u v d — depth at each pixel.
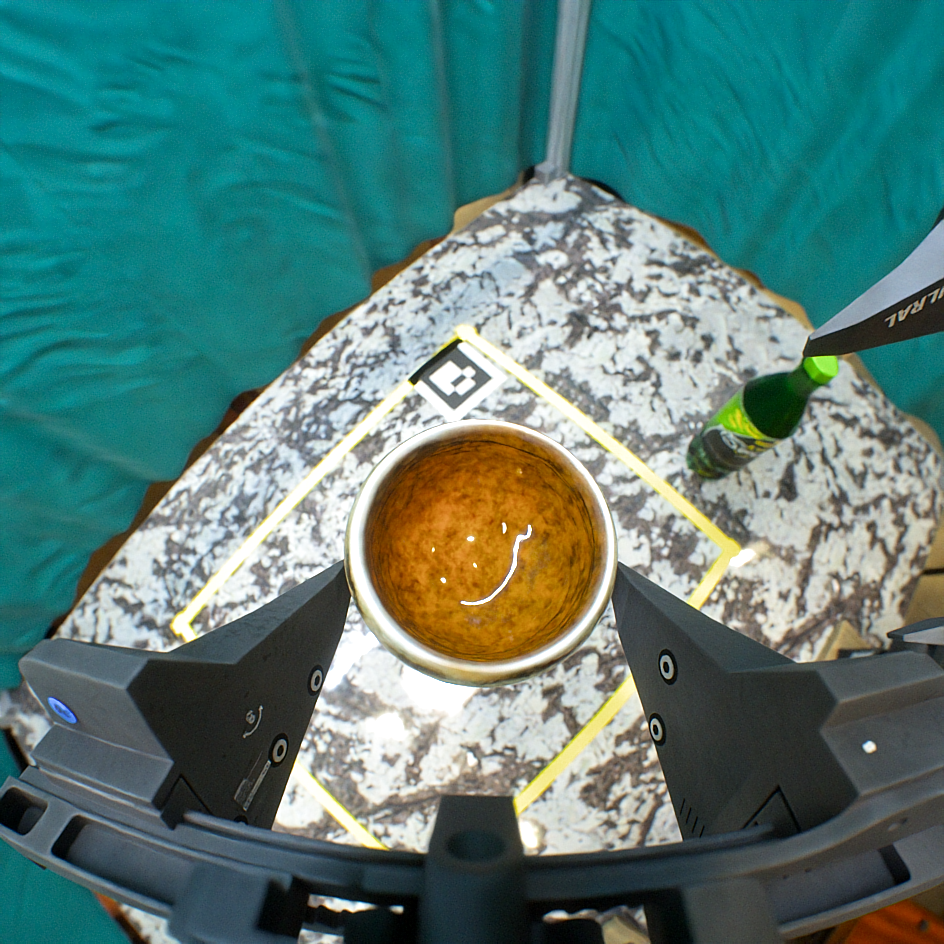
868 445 0.466
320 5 0.241
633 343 0.525
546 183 0.621
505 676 0.100
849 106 0.280
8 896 0.252
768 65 0.312
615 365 0.516
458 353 0.532
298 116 0.305
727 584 0.432
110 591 0.468
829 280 0.463
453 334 0.541
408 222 0.538
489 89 0.440
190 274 0.343
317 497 0.488
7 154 0.166
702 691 0.073
